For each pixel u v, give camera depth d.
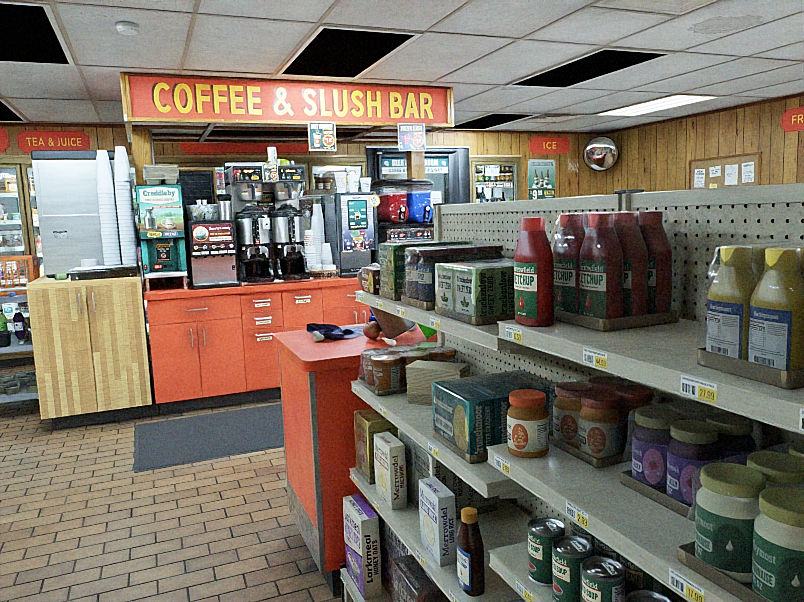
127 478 3.387
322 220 5.197
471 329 1.351
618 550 0.917
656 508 0.979
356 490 2.254
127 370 4.304
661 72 4.842
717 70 4.847
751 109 6.498
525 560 1.249
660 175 7.705
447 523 1.517
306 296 4.683
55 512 3.016
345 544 2.132
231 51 3.779
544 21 3.412
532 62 4.346
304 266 4.849
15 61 3.786
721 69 4.816
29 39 3.355
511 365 1.815
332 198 4.956
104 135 6.309
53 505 3.093
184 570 2.472
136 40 3.474
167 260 4.598
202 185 5.092
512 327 1.196
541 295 1.153
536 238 1.154
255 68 4.231
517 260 1.188
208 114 4.424
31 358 6.279
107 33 3.327
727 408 0.756
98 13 3.008
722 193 1.107
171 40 3.499
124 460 3.647
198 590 2.334
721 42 4.001
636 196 1.300
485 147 7.925
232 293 4.494
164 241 4.577
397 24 3.362
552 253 1.160
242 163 5.152
